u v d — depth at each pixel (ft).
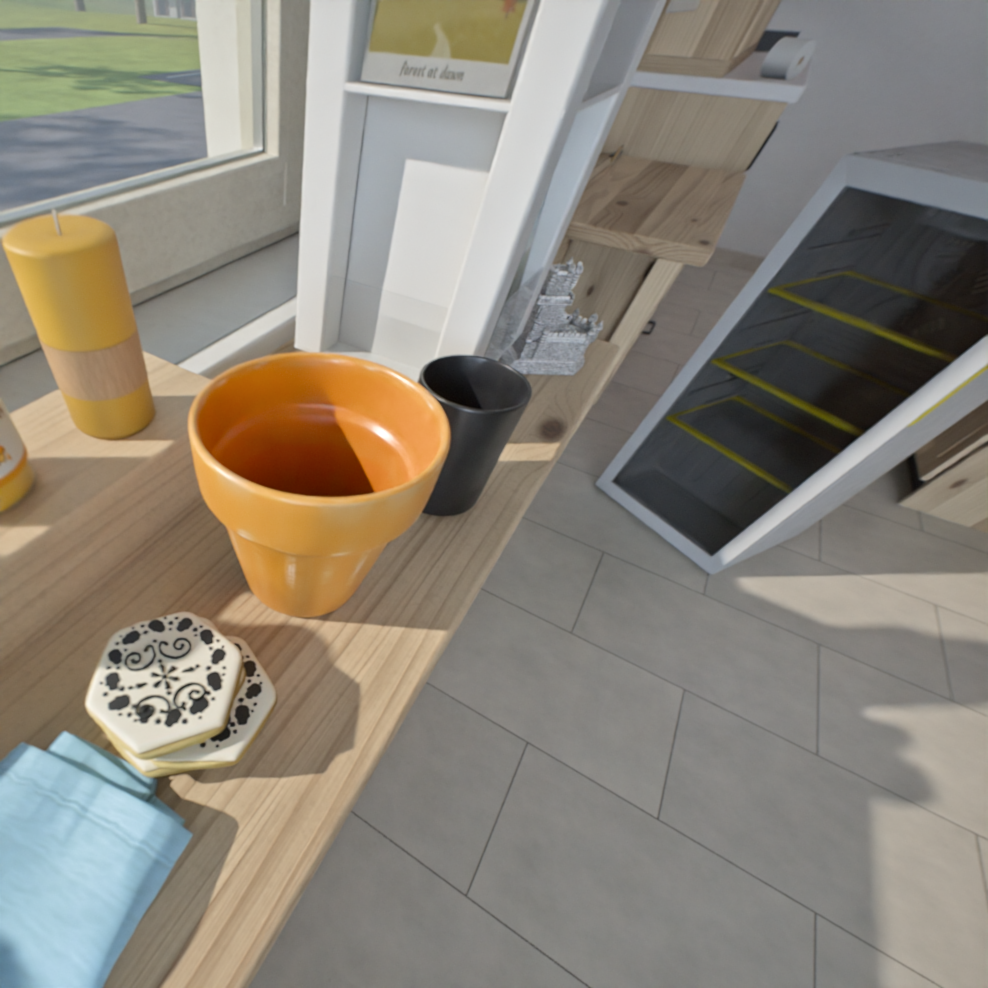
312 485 1.078
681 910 2.893
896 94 7.435
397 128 1.073
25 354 1.561
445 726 3.577
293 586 0.886
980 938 2.837
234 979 0.662
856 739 3.580
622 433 5.974
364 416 0.938
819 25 7.431
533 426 1.505
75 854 0.709
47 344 0.878
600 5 0.743
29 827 0.729
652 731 3.586
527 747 3.491
